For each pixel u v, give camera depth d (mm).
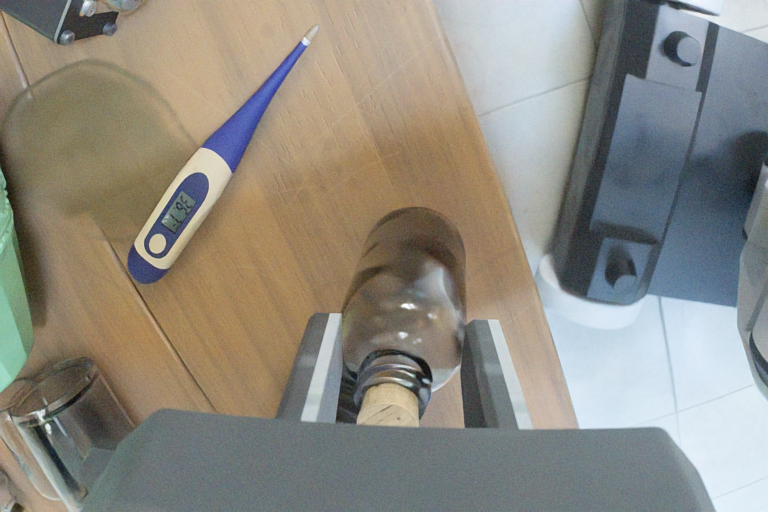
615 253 818
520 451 87
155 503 74
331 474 82
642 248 809
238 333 252
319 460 85
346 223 222
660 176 778
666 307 1082
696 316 1082
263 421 92
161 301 249
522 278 224
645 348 1129
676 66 687
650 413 1204
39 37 199
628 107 742
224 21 192
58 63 204
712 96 735
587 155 833
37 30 161
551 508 76
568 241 881
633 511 75
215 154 205
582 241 842
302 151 211
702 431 1215
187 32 195
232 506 75
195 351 260
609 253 819
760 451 1232
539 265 978
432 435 90
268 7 188
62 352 274
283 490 79
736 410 1179
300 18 189
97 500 81
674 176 775
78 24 169
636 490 78
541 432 91
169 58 200
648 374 1157
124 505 73
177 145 215
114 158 220
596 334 1127
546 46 896
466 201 212
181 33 195
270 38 193
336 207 219
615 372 1163
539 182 1002
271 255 232
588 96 865
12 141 222
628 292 803
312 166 213
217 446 86
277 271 235
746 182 783
